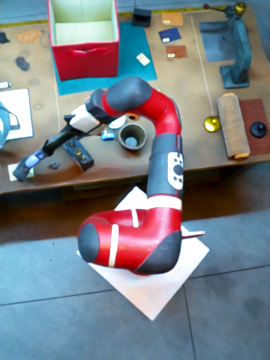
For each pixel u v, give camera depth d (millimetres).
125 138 1573
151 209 888
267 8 2829
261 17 2804
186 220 2388
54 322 2195
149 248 823
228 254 2350
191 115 1634
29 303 2213
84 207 2373
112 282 1529
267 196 2457
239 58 1562
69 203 2326
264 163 2512
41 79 1636
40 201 2366
